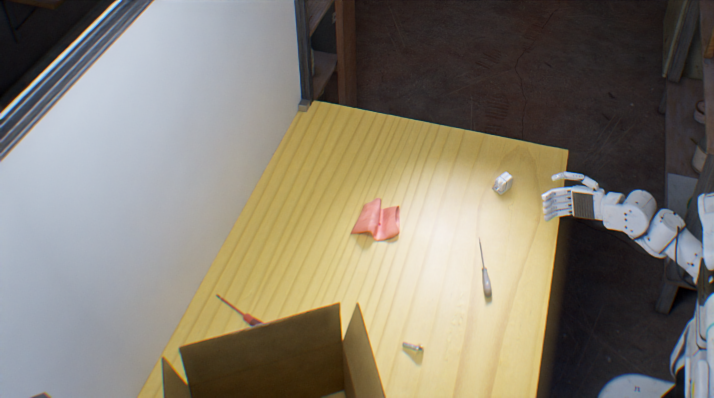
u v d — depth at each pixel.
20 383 1.243
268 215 2.063
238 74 1.889
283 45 2.163
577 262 2.962
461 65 3.869
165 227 1.648
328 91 3.651
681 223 1.927
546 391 2.544
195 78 1.665
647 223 1.895
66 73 1.175
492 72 3.841
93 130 1.322
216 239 1.933
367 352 1.450
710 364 1.402
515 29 4.141
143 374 1.666
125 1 1.331
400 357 1.765
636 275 2.932
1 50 2.185
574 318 2.768
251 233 2.013
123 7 1.326
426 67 3.839
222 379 1.509
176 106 1.602
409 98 3.648
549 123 3.572
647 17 4.313
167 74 1.542
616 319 2.775
